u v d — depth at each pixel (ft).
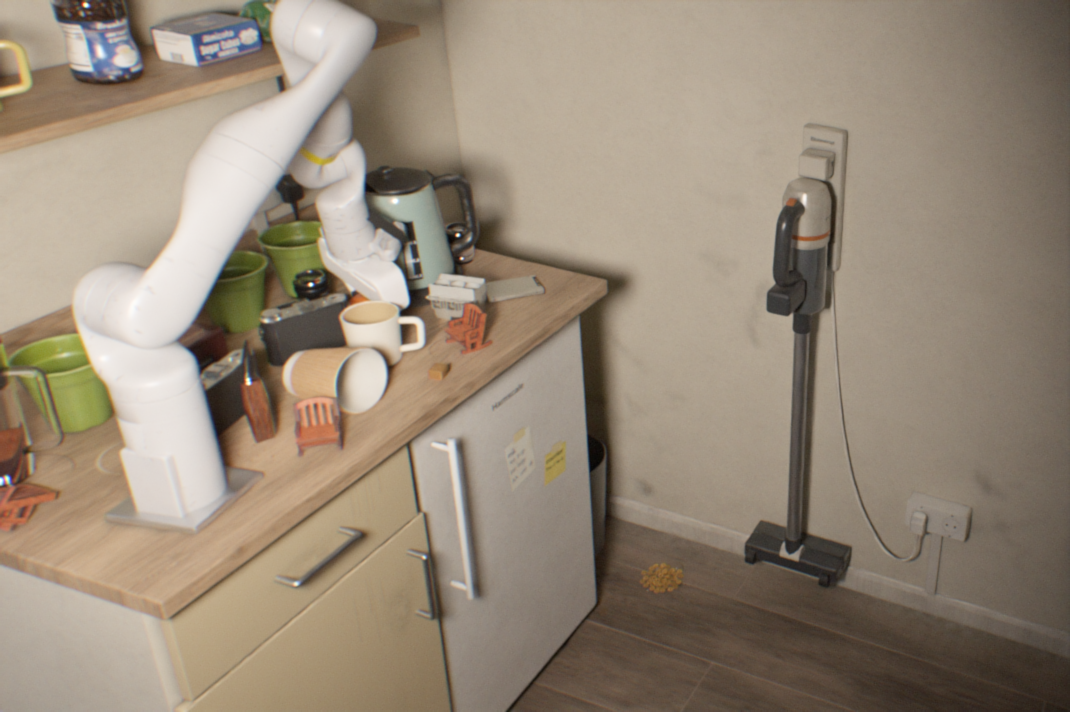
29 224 5.412
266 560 4.866
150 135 5.876
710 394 8.339
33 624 4.735
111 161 5.713
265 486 4.934
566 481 7.289
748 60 7.013
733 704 7.559
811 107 6.996
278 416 5.408
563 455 7.174
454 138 8.087
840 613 8.383
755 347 7.992
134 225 5.901
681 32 7.099
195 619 4.585
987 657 8.082
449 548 6.217
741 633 8.141
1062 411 7.300
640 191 7.756
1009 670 7.985
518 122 7.874
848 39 6.709
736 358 8.099
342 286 6.624
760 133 7.210
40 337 5.539
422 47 7.587
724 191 7.505
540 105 7.742
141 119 5.813
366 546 5.457
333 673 5.452
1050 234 6.785
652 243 7.917
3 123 4.650
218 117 6.224
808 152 6.931
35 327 5.506
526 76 7.678
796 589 8.586
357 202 5.757
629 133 7.578
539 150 7.915
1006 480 7.703
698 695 7.611
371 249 5.938
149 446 4.516
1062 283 6.899
